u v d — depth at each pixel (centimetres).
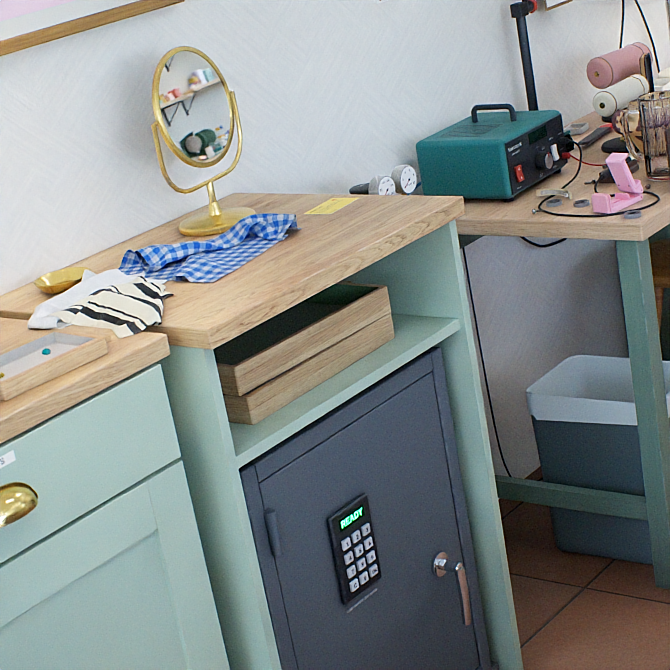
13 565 186.7
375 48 306.6
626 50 349.6
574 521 317.4
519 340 354.5
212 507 216.2
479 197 302.5
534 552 324.8
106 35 252.0
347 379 234.8
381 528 243.9
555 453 313.5
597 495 304.1
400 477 246.9
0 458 184.1
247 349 239.8
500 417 350.5
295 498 227.2
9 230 239.4
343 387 231.8
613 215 278.9
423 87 319.8
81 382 193.4
